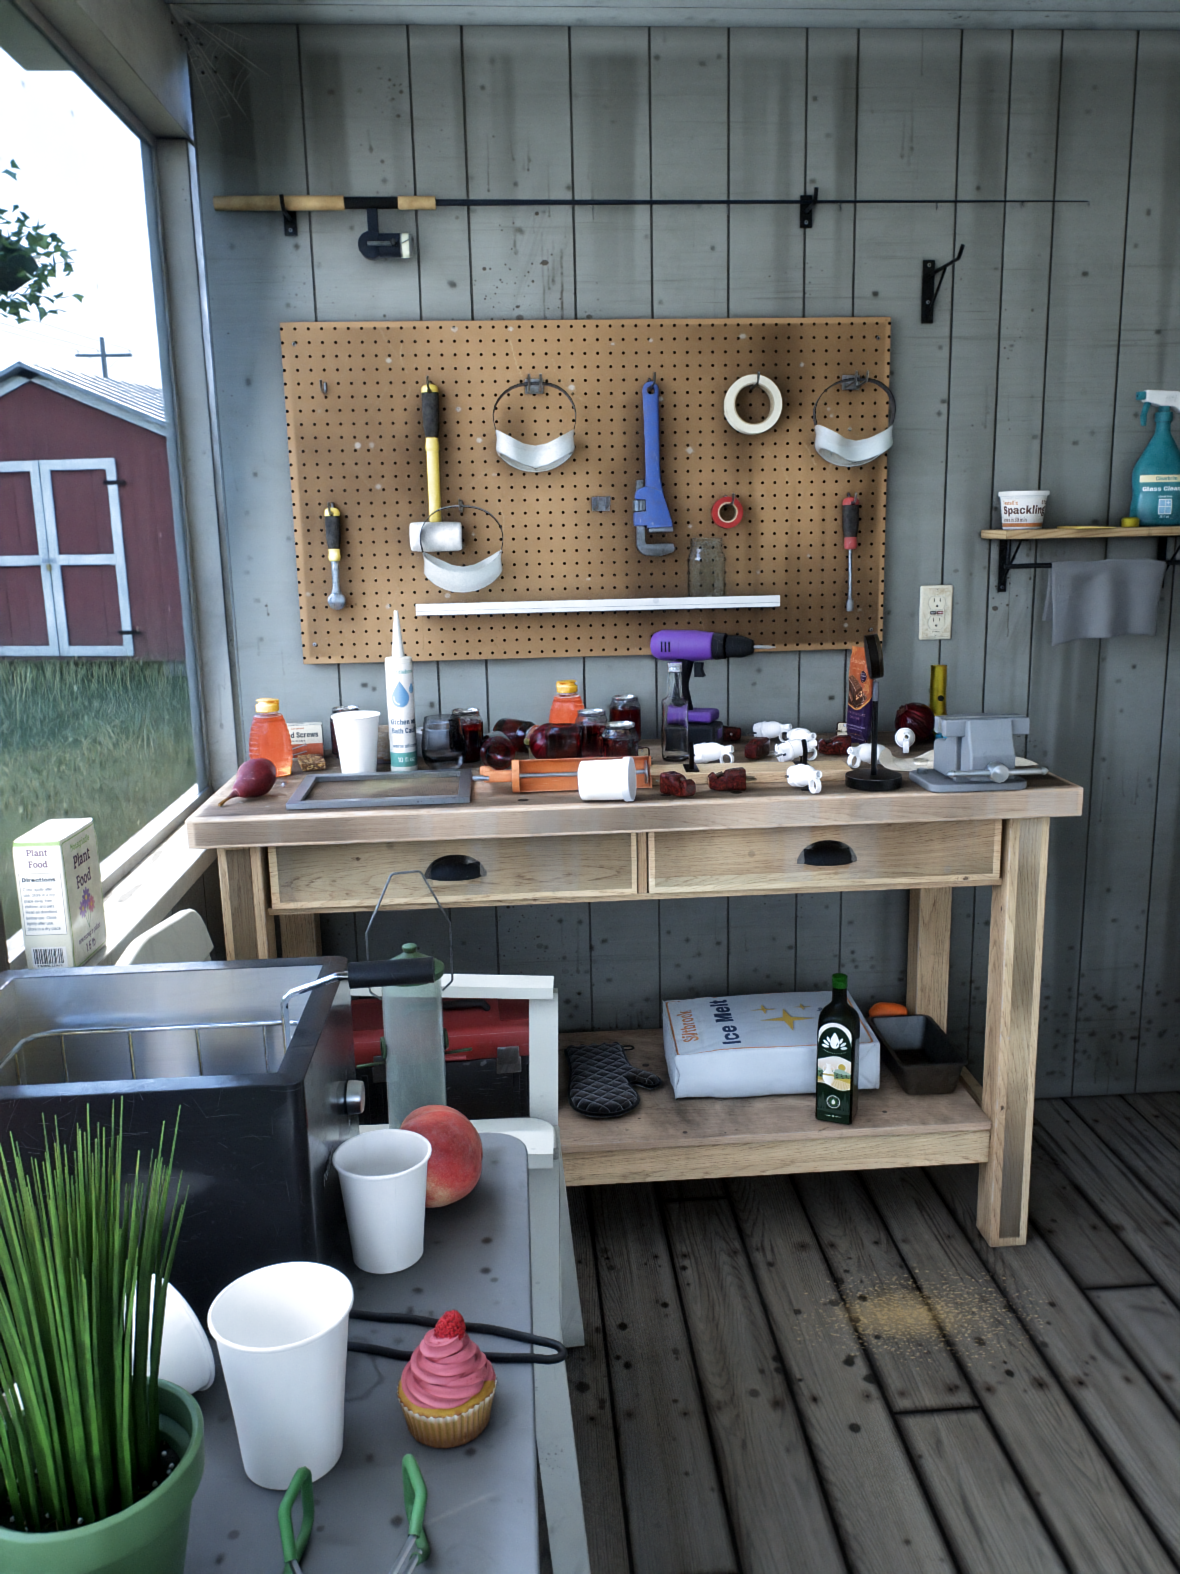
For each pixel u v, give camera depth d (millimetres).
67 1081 1113
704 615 2529
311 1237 914
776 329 2425
